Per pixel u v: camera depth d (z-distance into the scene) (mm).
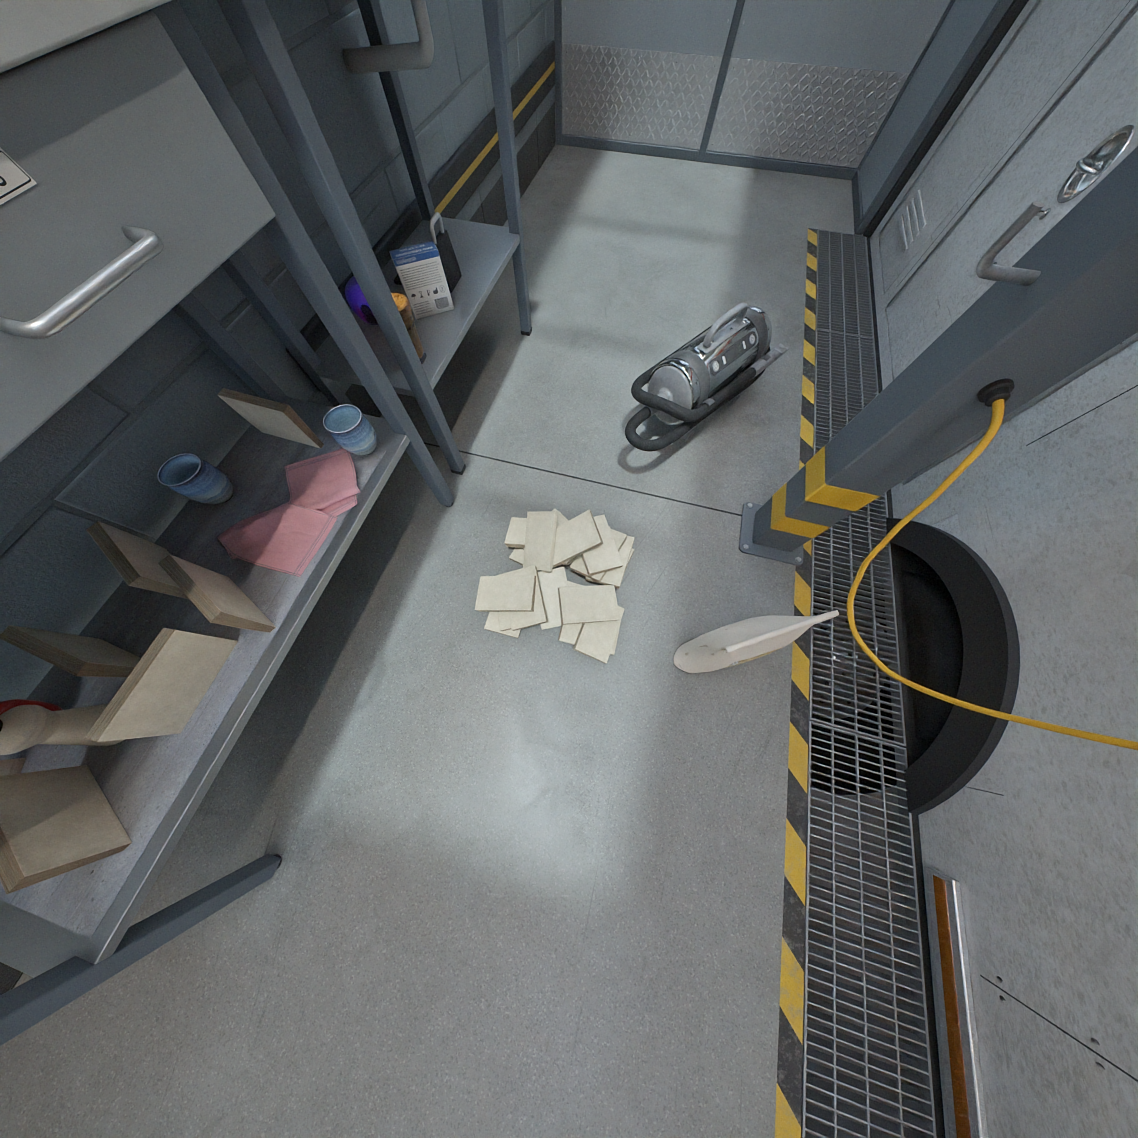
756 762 807
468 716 848
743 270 1534
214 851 749
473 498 1088
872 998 659
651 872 731
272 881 729
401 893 720
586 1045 635
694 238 1631
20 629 502
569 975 671
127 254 286
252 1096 614
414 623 937
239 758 816
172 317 638
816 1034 862
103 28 259
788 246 1602
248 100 662
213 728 546
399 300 740
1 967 643
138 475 649
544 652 906
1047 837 568
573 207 1742
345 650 910
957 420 538
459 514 1066
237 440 795
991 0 1150
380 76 852
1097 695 555
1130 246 342
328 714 851
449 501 1047
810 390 1256
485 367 1310
